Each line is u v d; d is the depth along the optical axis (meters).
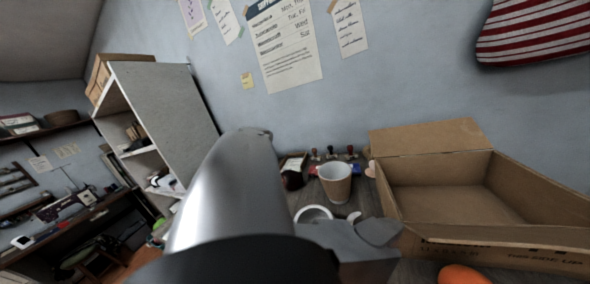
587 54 0.296
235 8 0.584
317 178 0.559
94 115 0.826
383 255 0.052
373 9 0.435
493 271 0.184
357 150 0.674
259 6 0.548
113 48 1.039
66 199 1.187
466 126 0.324
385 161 0.379
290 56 0.595
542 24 0.245
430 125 0.366
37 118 1.210
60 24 0.836
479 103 0.433
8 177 1.025
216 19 0.634
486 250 0.180
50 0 0.680
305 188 0.524
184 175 0.704
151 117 0.599
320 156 0.677
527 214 0.212
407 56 0.457
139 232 1.580
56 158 1.320
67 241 1.295
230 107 0.844
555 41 0.245
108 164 1.642
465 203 0.291
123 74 0.516
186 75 0.773
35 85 1.205
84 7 0.818
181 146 0.709
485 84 0.407
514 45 0.280
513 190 0.236
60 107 1.380
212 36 0.681
